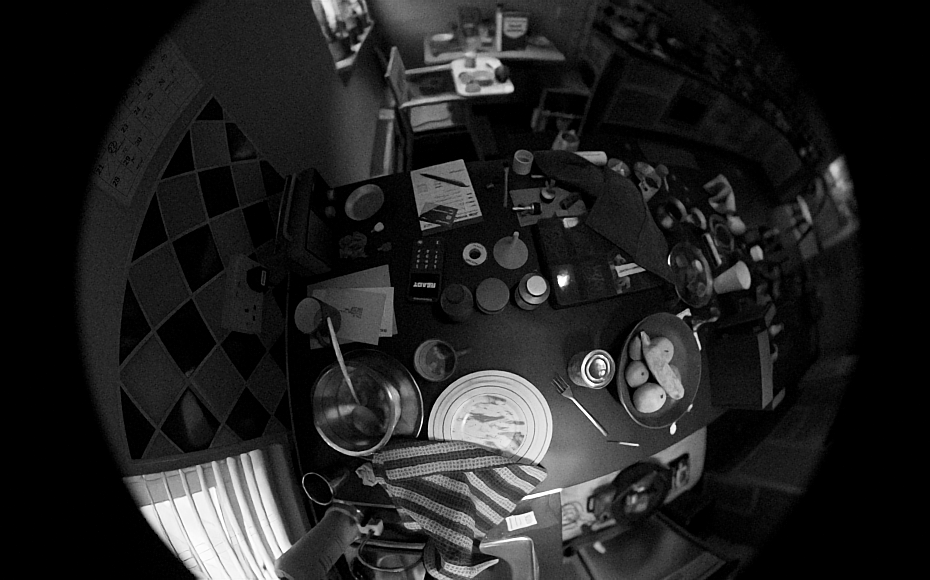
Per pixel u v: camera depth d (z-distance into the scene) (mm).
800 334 1210
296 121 581
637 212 511
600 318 523
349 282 560
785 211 1707
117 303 103
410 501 361
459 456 422
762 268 1352
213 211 310
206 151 264
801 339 1190
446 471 410
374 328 523
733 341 385
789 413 825
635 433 443
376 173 1332
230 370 323
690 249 561
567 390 479
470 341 519
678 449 1124
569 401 476
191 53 126
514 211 603
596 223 523
